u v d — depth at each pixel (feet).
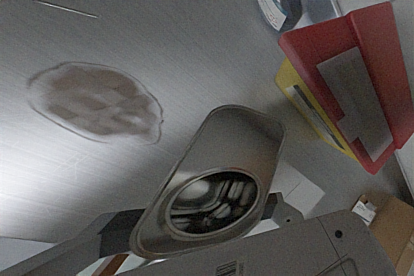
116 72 0.627
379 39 0.630
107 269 1.209
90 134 0.615
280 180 1.203
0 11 0.472
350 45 0.576
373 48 0.615
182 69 0.750
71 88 0.570
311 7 1.053
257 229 1.151
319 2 0.979
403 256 1.978
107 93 0.622
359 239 0.330
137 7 0.632
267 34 0.965
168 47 0.707
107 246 0.219
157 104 0.717
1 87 0.492
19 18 0.491
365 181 2.064
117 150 0.666
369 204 2.160
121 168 0.682
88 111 0.602
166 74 0.719
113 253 0.226
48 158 0.566
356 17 0.526
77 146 0.601
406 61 0.932
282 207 0.369
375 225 2.366
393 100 0.797
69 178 0.602
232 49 0.863
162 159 0.762
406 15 0.753
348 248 0.302
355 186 1.928
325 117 0.747
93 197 0.648
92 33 0.578
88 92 0.594
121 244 0.228
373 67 0.639
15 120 0.516
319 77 0.511
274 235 0.271
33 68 0.519
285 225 0.327
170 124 0.757
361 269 0.270
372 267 0.273
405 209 2.371
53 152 0.571
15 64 0.500
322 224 0.334
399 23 0.801
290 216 0.349
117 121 0.651
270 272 0.218
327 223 0.342
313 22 1.147
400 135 0.931
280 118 1.122
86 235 0.203
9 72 0.496
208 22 0.779
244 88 0.937
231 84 0.890
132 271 0.173
